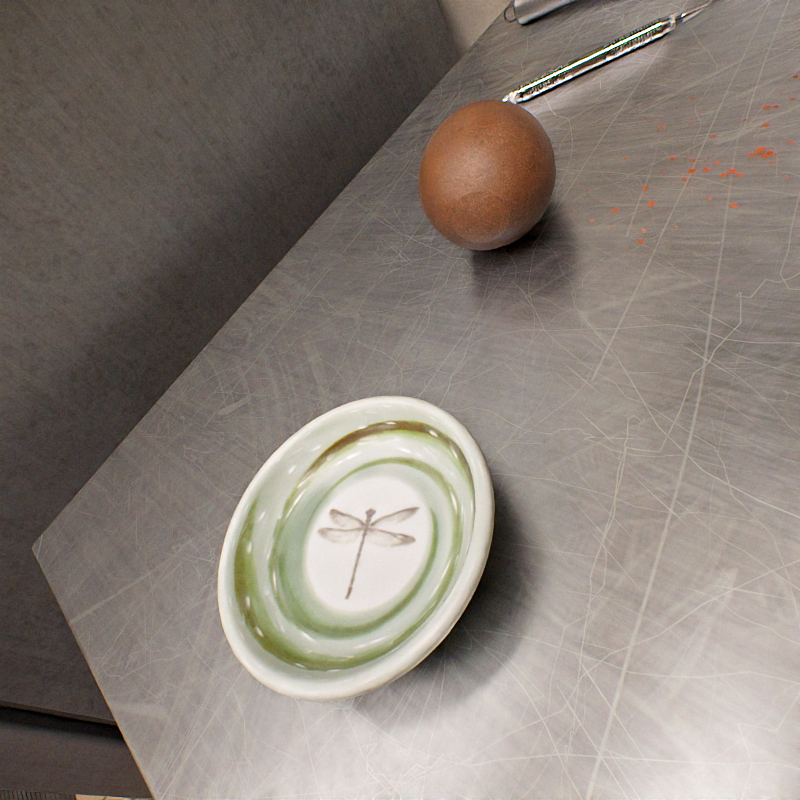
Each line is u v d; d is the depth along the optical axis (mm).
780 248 169
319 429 190
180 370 420
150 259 384
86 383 373
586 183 239
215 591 196
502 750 122
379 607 149
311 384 246
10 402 343
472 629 142
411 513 164
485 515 135
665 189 211
